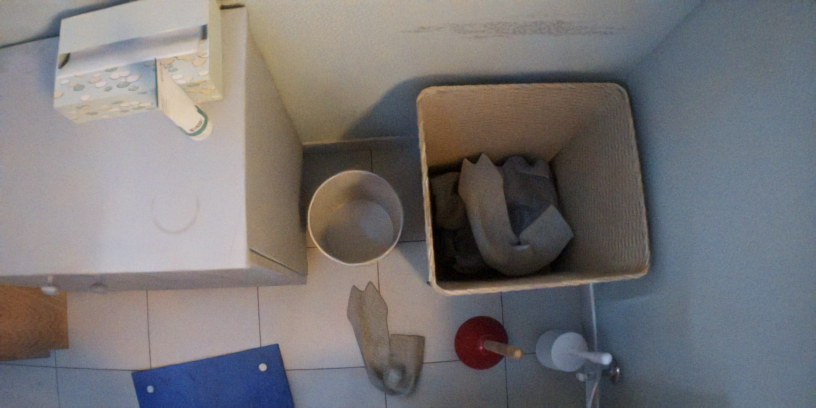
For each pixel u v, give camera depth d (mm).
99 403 1455
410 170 1559
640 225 1029
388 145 1541
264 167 935
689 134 900
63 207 733
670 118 964
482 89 1056
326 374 1474
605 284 1340
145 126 750
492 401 1460
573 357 1336
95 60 692
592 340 1413
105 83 687
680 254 958
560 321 1493
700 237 883
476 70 1091
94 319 1494
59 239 725
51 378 1465
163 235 726
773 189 668
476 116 1185
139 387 1453
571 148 1337
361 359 1480
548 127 1259
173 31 718
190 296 1506
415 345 1462
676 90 929
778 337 656
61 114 755
